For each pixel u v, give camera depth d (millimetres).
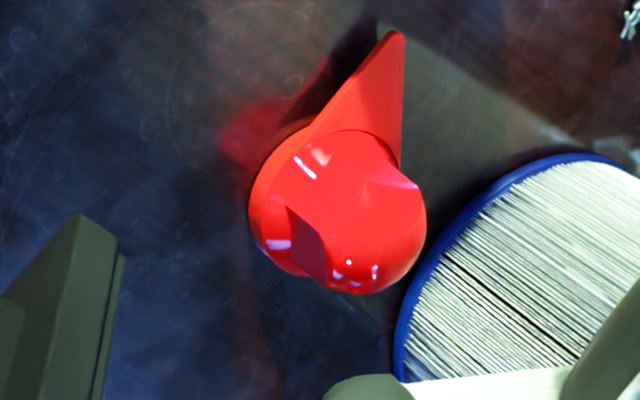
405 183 462
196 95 443
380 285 461
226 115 452
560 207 510
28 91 412
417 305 524
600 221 501
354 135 470
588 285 483
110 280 154
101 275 153
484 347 496
